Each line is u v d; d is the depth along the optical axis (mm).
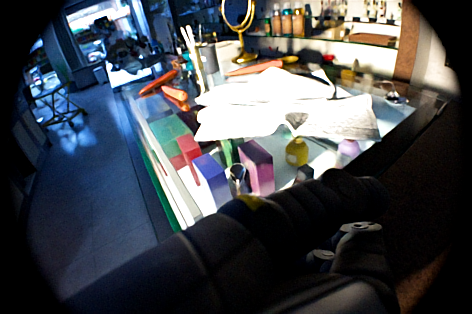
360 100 335
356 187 80
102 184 1719
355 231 86
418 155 240
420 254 150
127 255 1141
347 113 336
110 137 2440
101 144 2336
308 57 1664
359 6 1122
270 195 67
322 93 403
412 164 230
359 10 1136
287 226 55
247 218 53
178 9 2856
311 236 61
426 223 170
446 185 196
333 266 66
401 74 910
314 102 353
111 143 2307
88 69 5077
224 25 2082
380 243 73
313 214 63
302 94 412
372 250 66
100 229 1323
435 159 228
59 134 2911
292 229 57
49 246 1249
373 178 92
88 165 2013
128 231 1280
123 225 1325
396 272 146
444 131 266
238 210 56
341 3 1139
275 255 50
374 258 60
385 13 1016
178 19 2935
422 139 261
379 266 55
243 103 394
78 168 2003
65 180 1869
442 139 253
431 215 175
